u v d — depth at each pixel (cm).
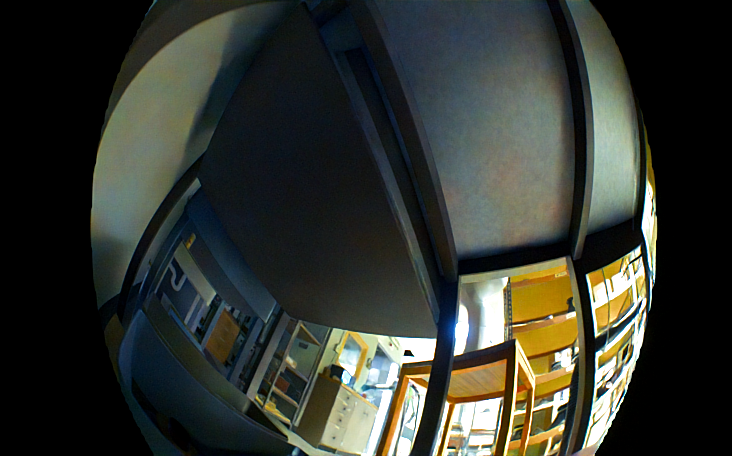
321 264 43.3
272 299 83.3
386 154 33.0
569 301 109.2
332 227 35.4
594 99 14.6
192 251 87.0
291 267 49.8
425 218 49.4
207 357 187.6
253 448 25.5
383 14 27.3
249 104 26.4
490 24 21.5
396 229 30.6
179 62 13.1
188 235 70.8
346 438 222.5
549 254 36.9
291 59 20.7
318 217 35.3
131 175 13.7
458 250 50.9
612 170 17.5
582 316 22.1
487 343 58.3
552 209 33.7
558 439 145.3
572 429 10.0
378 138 30.2
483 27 22.4
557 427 49.1
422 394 687.5
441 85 31.8
